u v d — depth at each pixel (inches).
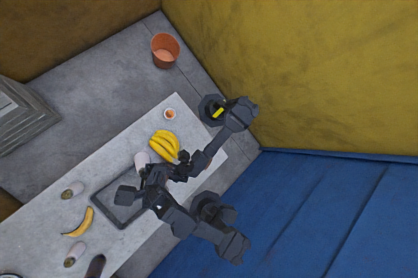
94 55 60.24
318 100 44.16
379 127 37.62
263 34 42.86
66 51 53.87
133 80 64.80
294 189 52.41
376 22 27.09
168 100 36.40
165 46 67.06
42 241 28.50
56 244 29.17
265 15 39.24
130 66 64.47
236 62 57.04
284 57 42.93
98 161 31.57
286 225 44.57
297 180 54.54
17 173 52.44
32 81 54.00
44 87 55.07
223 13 47.42
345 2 28.12
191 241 65.48
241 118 23.57
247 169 81.40
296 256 36.89
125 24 62.21
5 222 26.87
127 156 33.36
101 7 48.89
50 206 28.93
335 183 44.73
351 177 43.20
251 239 48.05
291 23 36.34
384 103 33.82
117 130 62.61
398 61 28.28
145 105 66.27
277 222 47.02
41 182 54.52
